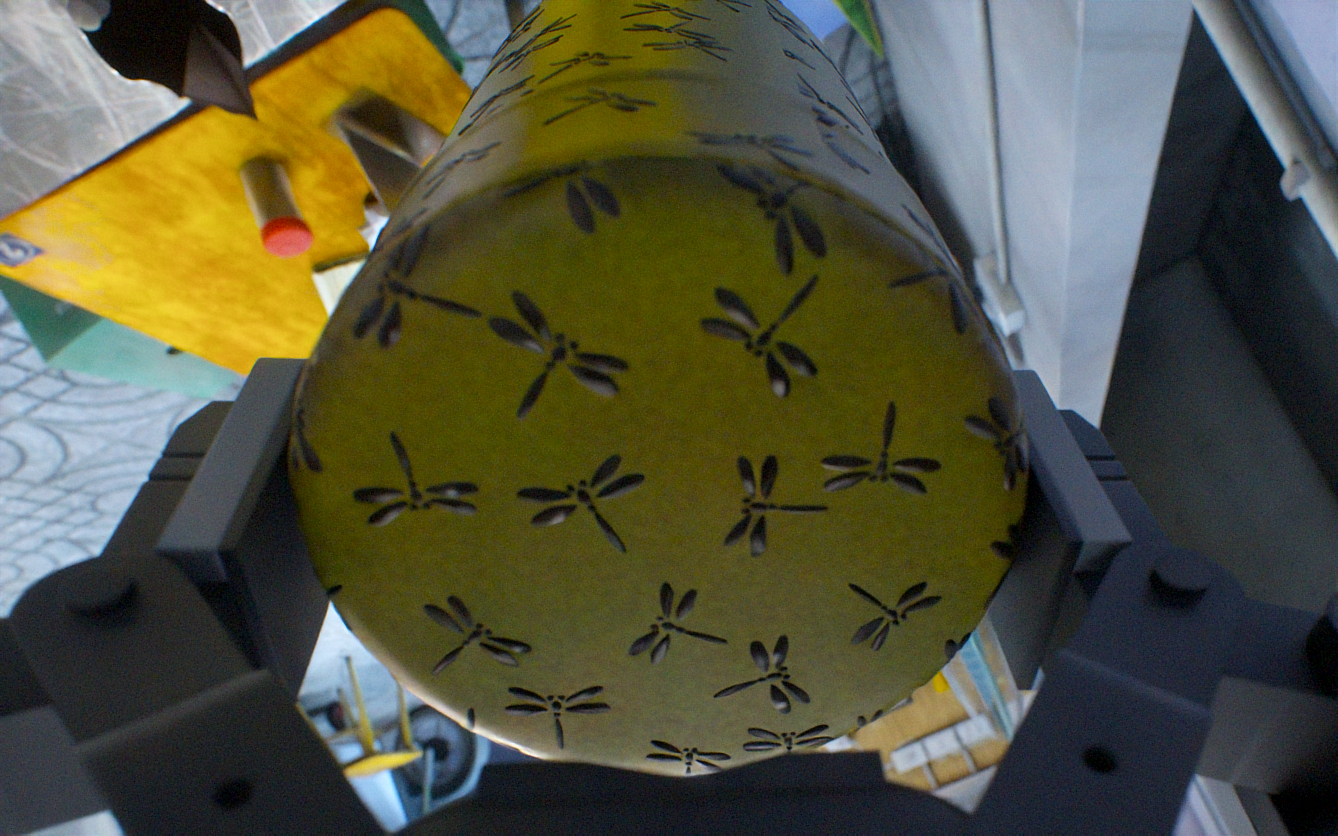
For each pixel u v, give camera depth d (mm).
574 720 122
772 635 116
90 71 513
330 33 841
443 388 95
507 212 87
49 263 947
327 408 96
